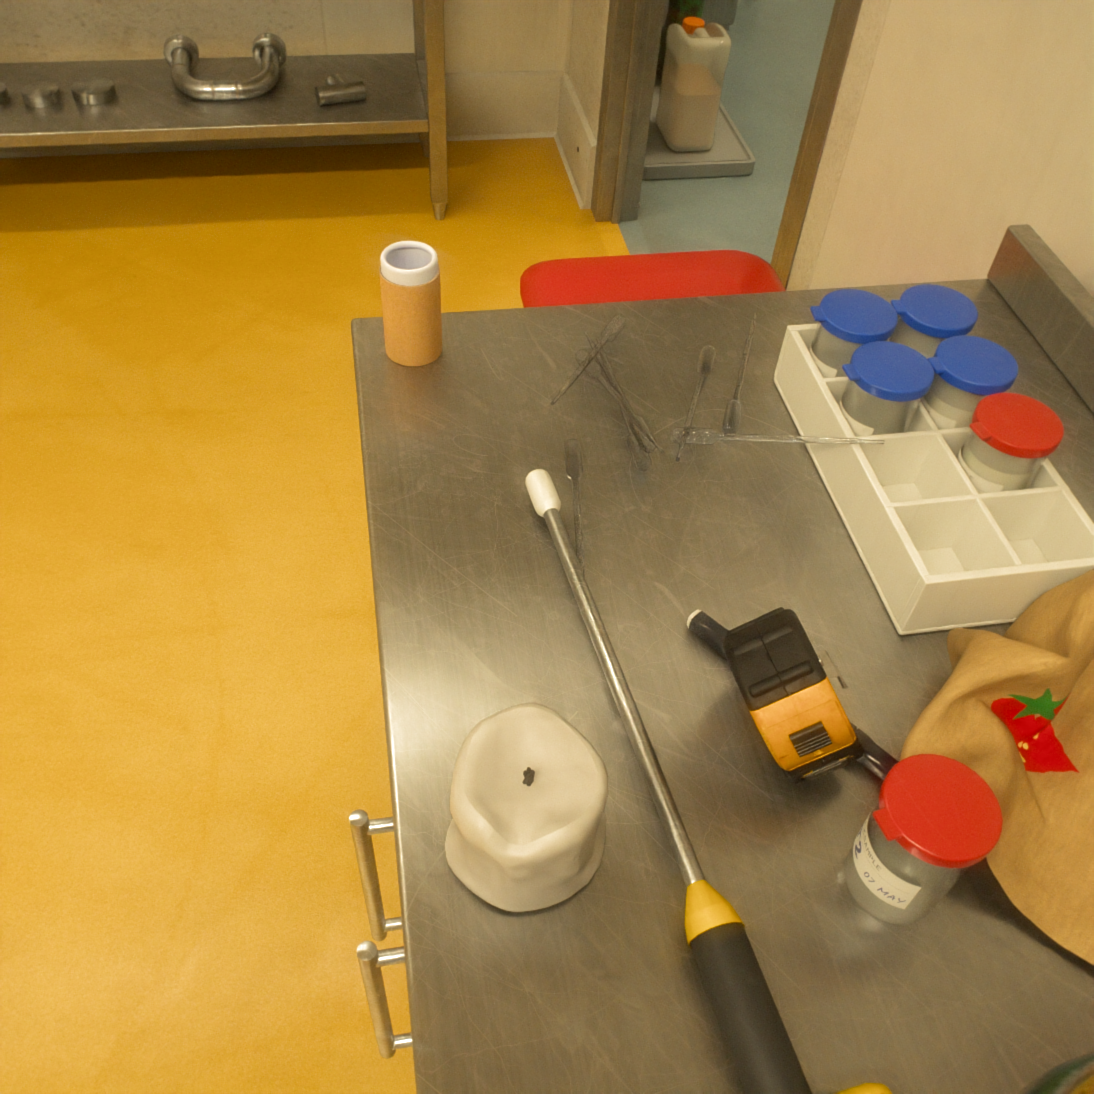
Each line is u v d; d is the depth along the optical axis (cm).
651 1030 46.1
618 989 47.2
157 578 175.8
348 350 219.0
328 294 231.8
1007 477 63.1
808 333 73.4
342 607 173.7
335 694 162.3
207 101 234.6
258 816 148.1
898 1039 46.4
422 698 57.0
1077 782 54.0
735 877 51.0
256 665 165.1
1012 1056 46.1
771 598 63.0
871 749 54.8
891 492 68.9
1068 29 85.5
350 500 190.1
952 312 69.6
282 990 132.4
